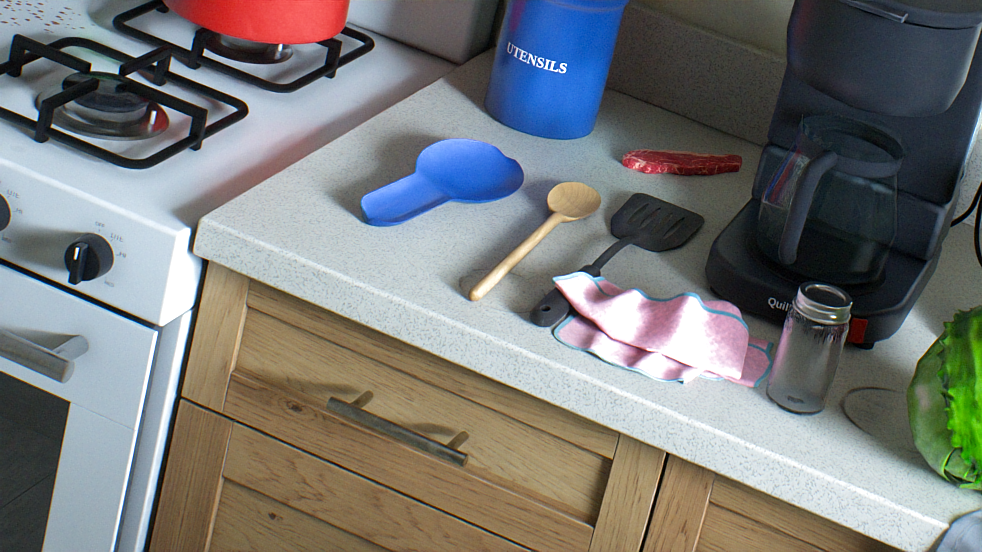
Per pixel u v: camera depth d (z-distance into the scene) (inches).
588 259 93.90
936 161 96.12
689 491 86.59
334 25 104.60
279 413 91.66
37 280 91.53
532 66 102.47
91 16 105.20
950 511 83.00
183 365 93.03
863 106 89.62
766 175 98.30
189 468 93.56
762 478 83.95
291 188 93.23
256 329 91.51
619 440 87.08
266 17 102.21
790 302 91.91
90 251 89.46
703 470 86.22
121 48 102.89
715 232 99.02
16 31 101.86
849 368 90.89
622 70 109.93
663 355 87.64
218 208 90.23
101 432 91.86
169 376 92.41
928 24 88.25
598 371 85.94
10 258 91.81
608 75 110.21
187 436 93.27
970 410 82.22
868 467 84.39
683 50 108.73
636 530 87.64
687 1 109.02
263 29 102.34
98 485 92.44
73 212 90.40
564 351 86.67
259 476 92.58
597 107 104.60
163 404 92.78
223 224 89.17
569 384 85.67
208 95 99.70
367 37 108.91
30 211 91.04
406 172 97.05
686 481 86.54
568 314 89.33
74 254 89.19
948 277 100.59
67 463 92.70
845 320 85.80
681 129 108.09
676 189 101.99
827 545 85.25
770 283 92.15
